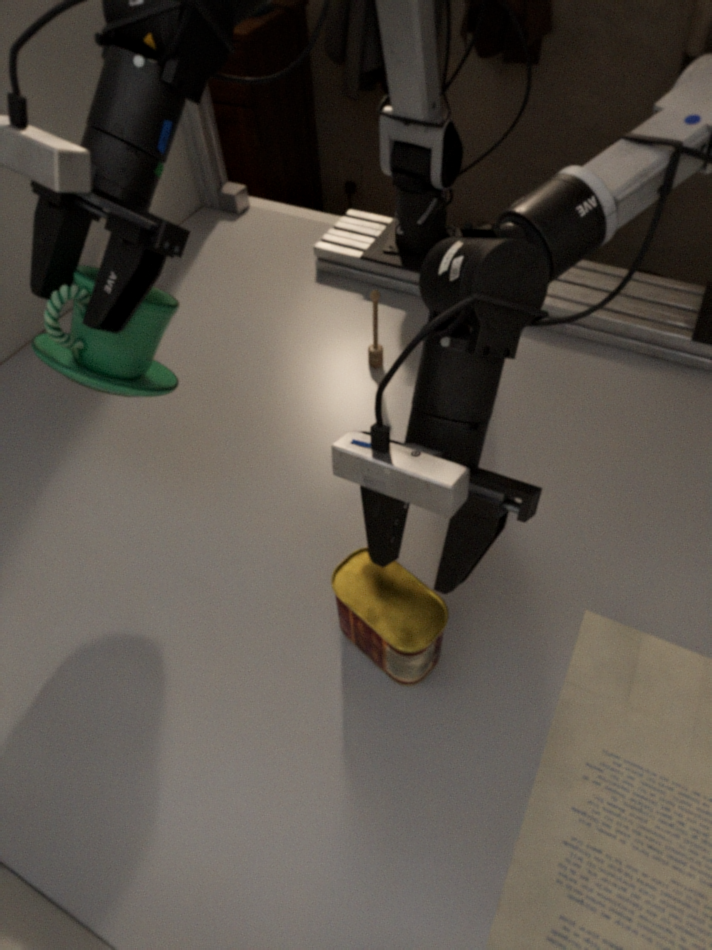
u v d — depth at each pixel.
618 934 0.424
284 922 0.437
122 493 0.691
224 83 1.531
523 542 0.626
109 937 0.436
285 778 0.497
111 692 0.548
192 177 1.053
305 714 0.528
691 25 1.246
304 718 0.526
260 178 1.688
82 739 0.523
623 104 1.488
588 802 0.476
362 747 0.509
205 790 0.494
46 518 0.674
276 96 1.625
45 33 0.749
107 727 0.529
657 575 0.596
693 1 1.301
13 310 0.835
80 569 0.630
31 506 0.685
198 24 0.415
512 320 0.393
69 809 0.490
